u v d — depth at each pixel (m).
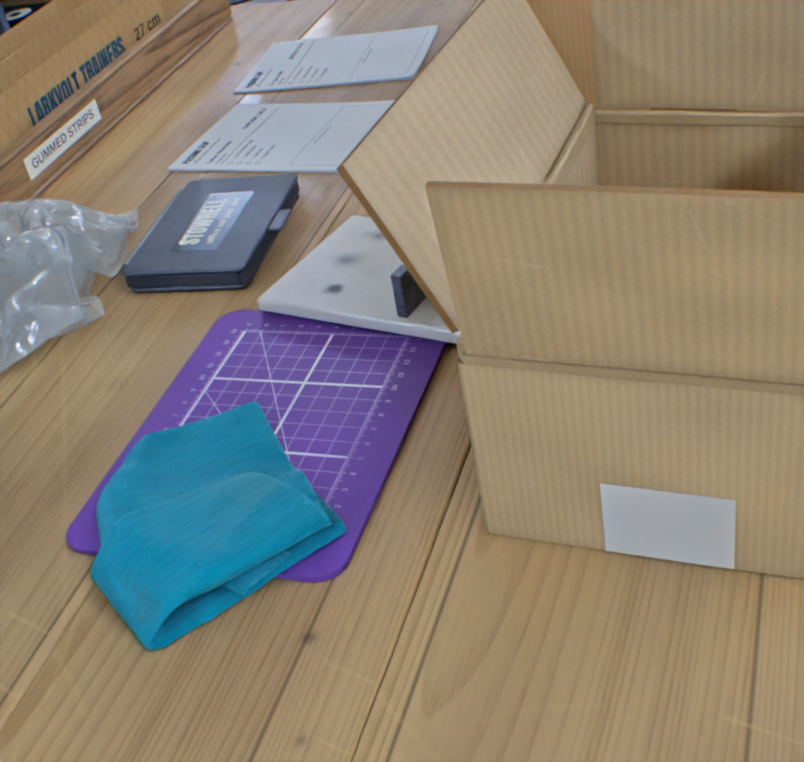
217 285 0.624
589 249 0.330
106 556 0.443
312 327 0.573
